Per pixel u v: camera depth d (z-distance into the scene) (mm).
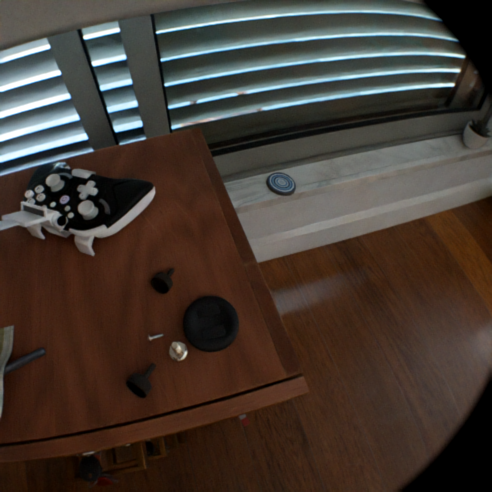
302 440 736
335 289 981
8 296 338
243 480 693
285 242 986
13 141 661
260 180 794
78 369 285
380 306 932
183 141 481
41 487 694
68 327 311
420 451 670
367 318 913
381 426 730
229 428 770
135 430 252
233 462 720
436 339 848
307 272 1026
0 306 330
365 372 820
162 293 321
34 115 630
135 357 289
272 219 875
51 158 748
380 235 1090
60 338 304
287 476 688
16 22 312
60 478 710
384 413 749
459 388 749
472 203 1145
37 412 262
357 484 653
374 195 910
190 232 373
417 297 935
